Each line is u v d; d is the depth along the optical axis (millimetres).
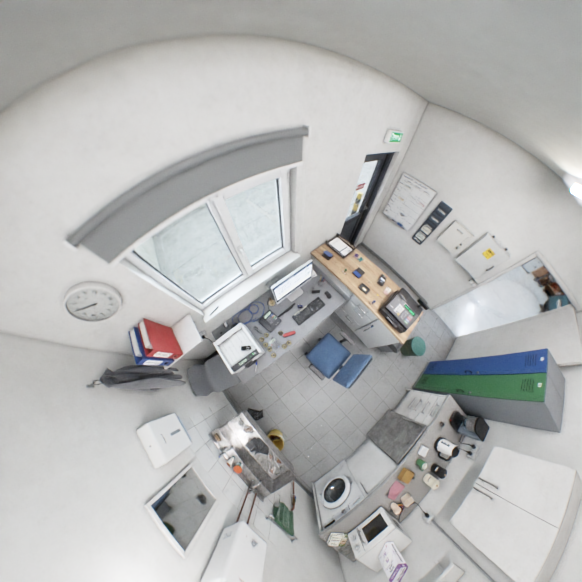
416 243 2108
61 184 180
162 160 381
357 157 1020
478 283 1484
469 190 1038
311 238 1648
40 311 279
